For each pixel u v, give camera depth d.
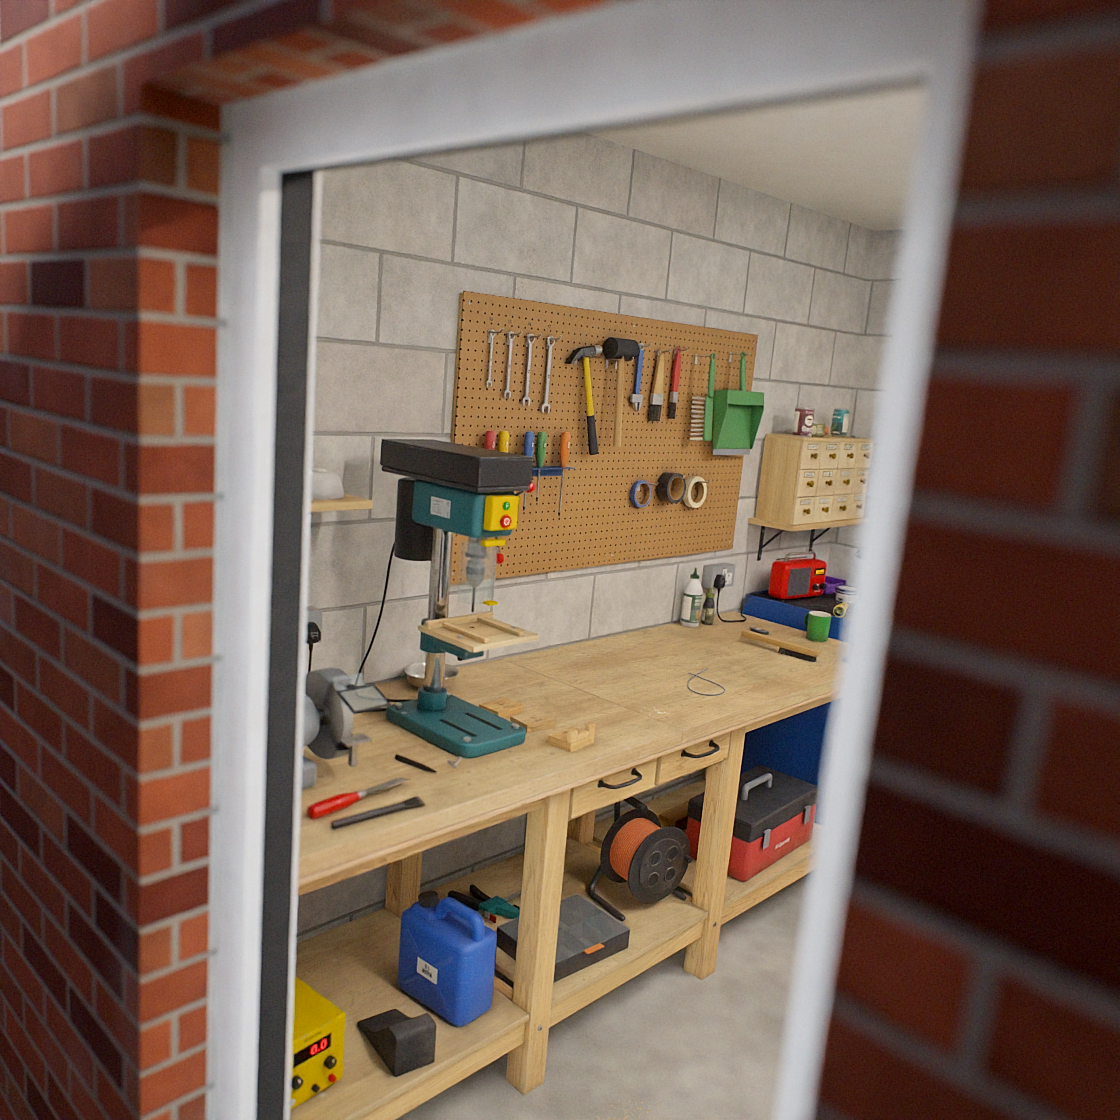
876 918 0.553
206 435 1.265
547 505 2.949
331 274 2.310
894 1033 0.551
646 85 0.759
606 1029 2.691
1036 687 0.482
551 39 0.825
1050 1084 0.492
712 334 3.366
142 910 1.331
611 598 3.293
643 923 2.813
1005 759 0.495
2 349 1.543
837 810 0.693
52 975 1.622
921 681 0.523
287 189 1.210
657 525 3.355
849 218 3.818
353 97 1.028
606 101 0.789
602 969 2.580
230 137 1.212
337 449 2.416
